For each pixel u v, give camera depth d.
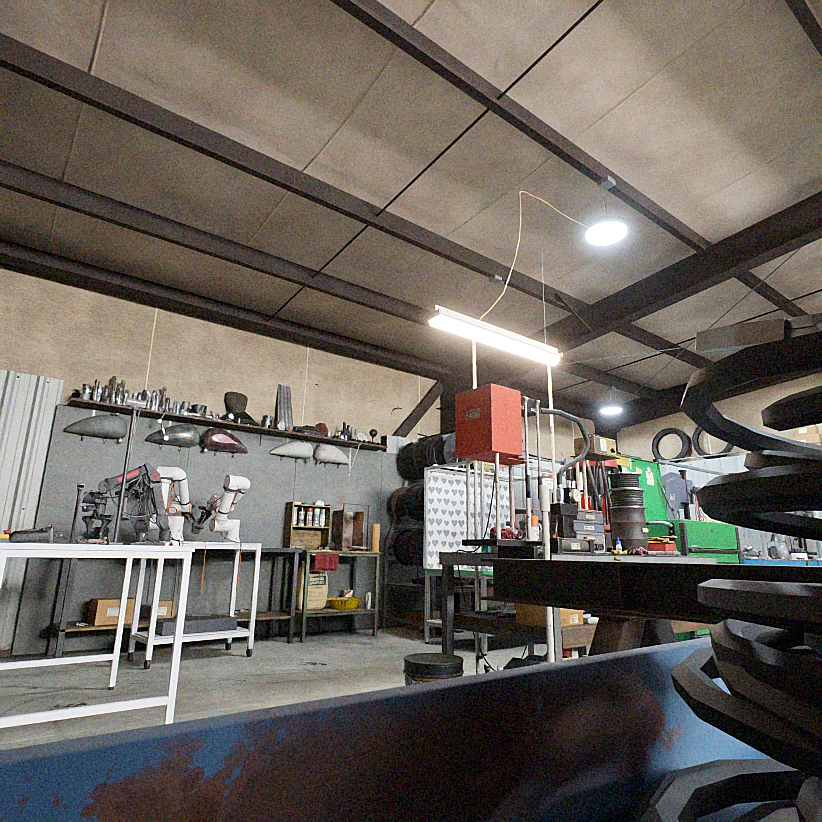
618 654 0.242
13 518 4.797
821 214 4.676
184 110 3.879
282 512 6.282
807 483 0.136
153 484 3.117
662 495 5.011
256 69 3.570
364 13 3.065
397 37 3.204
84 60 3.498
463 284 6.148
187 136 3.928
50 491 4.972
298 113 3.912
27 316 5.287
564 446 10.034
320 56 3.510
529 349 4.040
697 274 5.460
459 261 5.383
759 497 0.148
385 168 4.441
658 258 5.820
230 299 6.297
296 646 5.321
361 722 0.158
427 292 6.293
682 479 5.352
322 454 6.567
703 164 4.544
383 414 7.665
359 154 4.292
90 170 4.347
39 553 2.398
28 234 5.055
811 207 4.746
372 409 7.563
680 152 4.408
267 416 6.251
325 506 6.418
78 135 4.021
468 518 2.699
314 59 3.527
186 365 6.125
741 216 5.211
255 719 0.141
